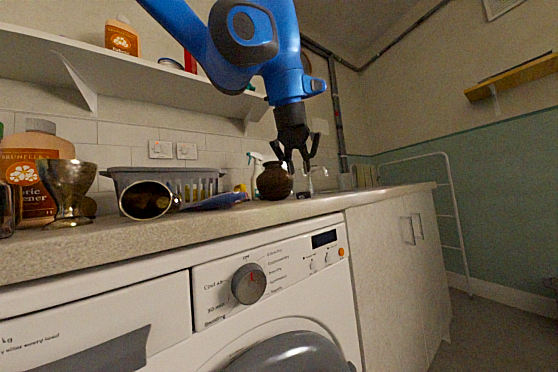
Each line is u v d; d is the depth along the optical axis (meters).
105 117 0.607
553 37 0.775
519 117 0.890
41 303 0.144
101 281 0.167
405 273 0.550
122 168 0.383
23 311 0.138
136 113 0.660
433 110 1.215
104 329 0.162
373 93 1.608
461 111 1.088
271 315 0.268
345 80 1.586
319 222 0.350
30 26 0.526
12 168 0.295
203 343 0.212
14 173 0.295
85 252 0.153
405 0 1.235
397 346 0.468
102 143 0.587
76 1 0.598
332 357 0.274
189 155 0.731
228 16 0.201
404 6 1.278
